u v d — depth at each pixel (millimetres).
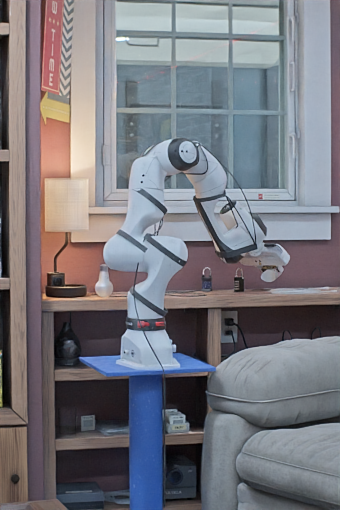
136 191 3592
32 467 3781
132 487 3611
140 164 3611
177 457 4164
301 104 4289
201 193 3774
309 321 4316
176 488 4029
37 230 3750
